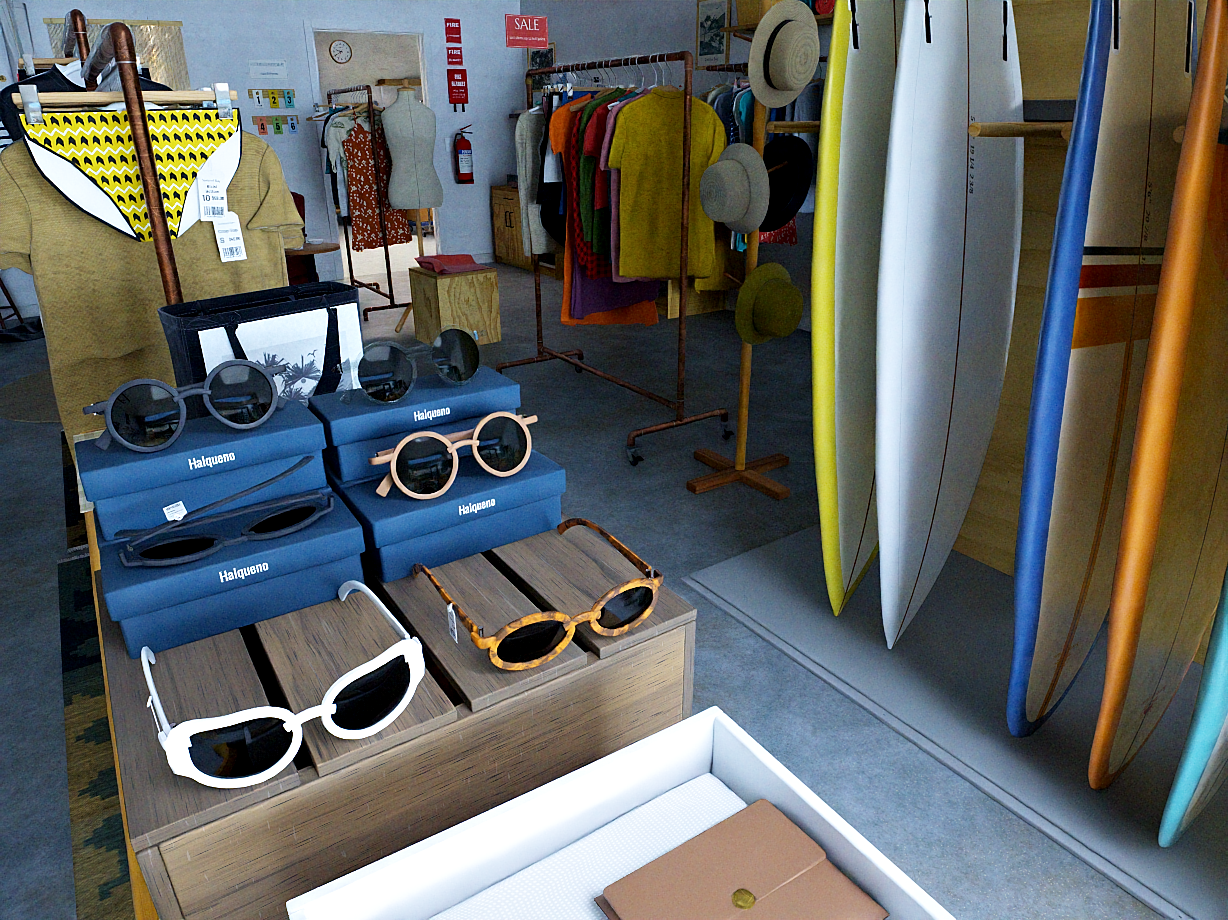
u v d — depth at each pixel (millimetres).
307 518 576
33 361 4663
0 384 4242
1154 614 1318
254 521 579
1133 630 1289
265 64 6155
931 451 1753
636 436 3118
